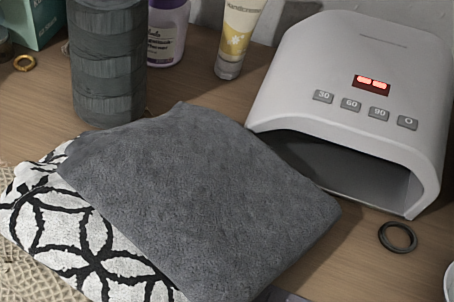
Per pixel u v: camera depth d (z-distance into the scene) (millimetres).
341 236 411
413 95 380
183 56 521
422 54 405
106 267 322
